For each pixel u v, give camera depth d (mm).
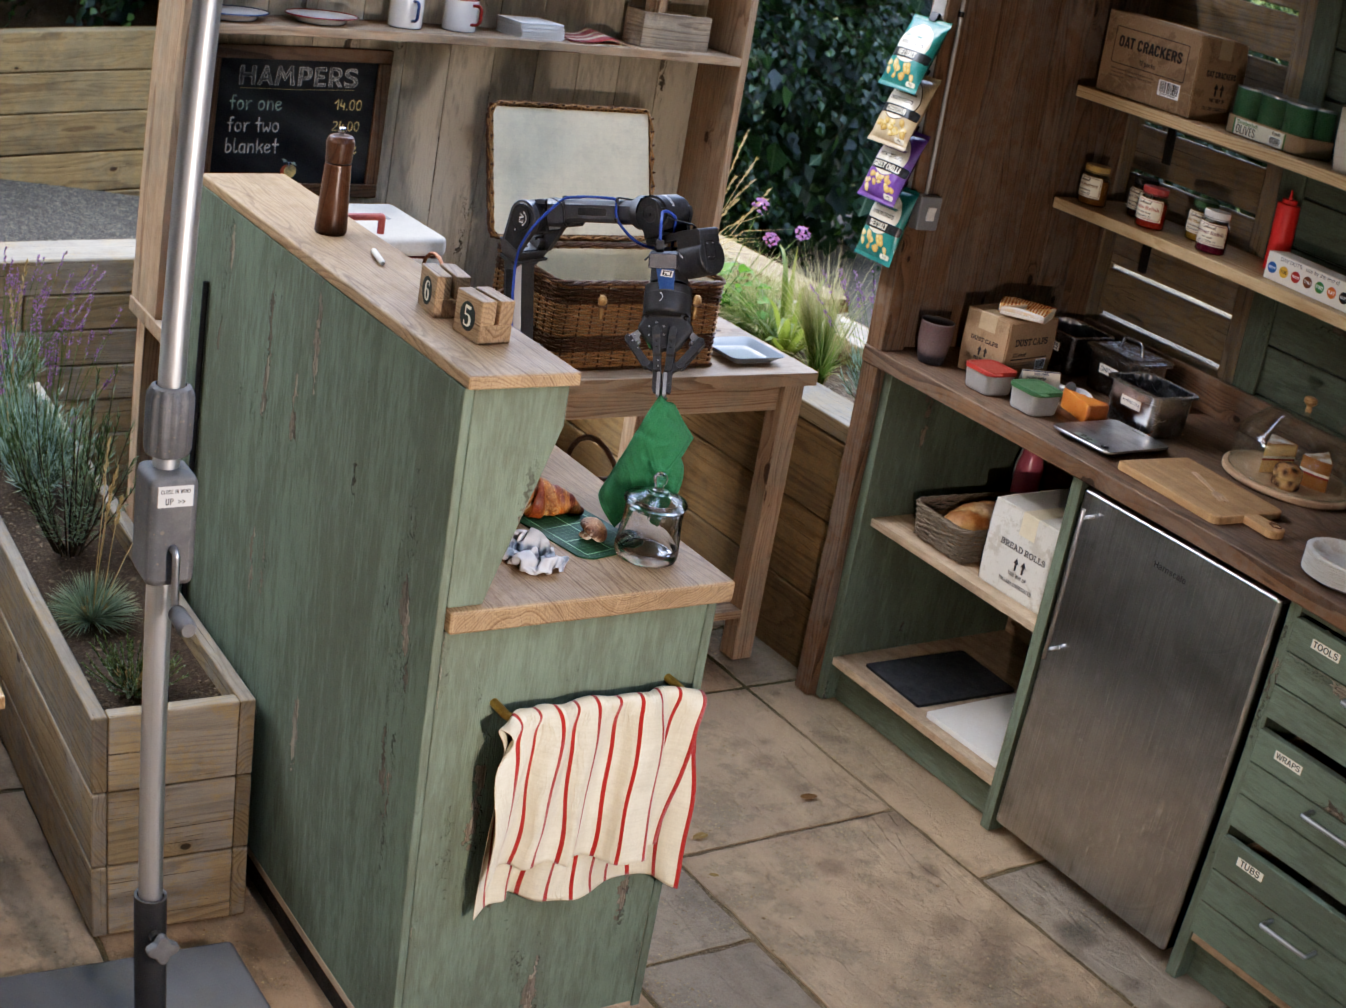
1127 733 3464
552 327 3828
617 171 4203
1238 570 3215
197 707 2895
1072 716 3595
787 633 4515
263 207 2944
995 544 3874
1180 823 3352
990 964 3363
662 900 3409
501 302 2382
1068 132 4095
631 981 2907
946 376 3912
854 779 3991
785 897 3488
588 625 2541
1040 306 3978
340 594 2674
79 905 3013
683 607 2627
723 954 3270
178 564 2274
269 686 2980
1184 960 3381
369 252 2763
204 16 2048
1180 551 3317
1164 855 3391
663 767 2669
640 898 2834
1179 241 3842
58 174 6618
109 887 2935
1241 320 3949
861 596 4262
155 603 2340
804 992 3197
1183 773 3340
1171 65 3779
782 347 4947
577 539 2687
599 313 3829
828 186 11111
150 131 3736
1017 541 3815
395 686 2524
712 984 3175
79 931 2974
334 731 2740
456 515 2341
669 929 3320
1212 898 3275
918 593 4371
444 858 2571
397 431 2455
